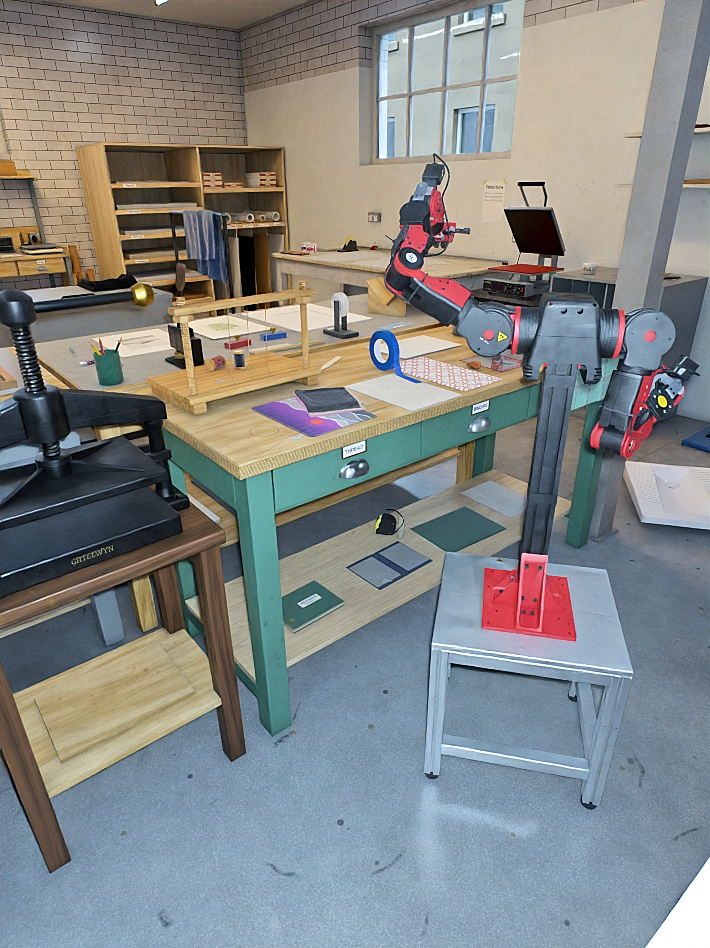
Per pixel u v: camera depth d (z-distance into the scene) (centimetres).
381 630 217.0
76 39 578.9
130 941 128.8
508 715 181.7
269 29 625.9
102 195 586.9
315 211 652.1
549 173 432.5
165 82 639.2
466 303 123.7
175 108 653.8
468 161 482.7
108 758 142.1
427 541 238.7
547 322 118.7
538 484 138.1
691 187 345.3
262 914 133.2
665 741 172.5
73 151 608.3
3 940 129.4
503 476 290.0
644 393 122.6
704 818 151.7
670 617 221.1
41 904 135.8
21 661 205.5
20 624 196.9
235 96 688.8
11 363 209.1
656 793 158.0
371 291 279.5
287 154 661.9
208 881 139.7
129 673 165.1
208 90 668.6
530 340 122.2
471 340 124.9
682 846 145.4
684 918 50.1
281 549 266.1
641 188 212.6
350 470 156.3
